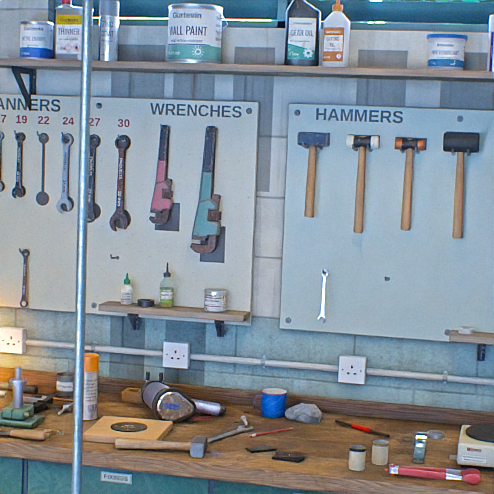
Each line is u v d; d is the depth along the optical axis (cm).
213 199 371.7
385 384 370.9
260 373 380.1
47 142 387.1
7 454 326.7
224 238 376.2
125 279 380.7
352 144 355.5
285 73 352.3
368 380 372.0
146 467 317.3
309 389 376.8
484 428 328.7
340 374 370.3
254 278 377.4
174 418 352.4
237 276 376.5
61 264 390.3
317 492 311.6
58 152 386.5
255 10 378.5
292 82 368.0
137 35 378.2
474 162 355.4
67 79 385.3
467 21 365.9
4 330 396.0
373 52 361.1
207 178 372.1
